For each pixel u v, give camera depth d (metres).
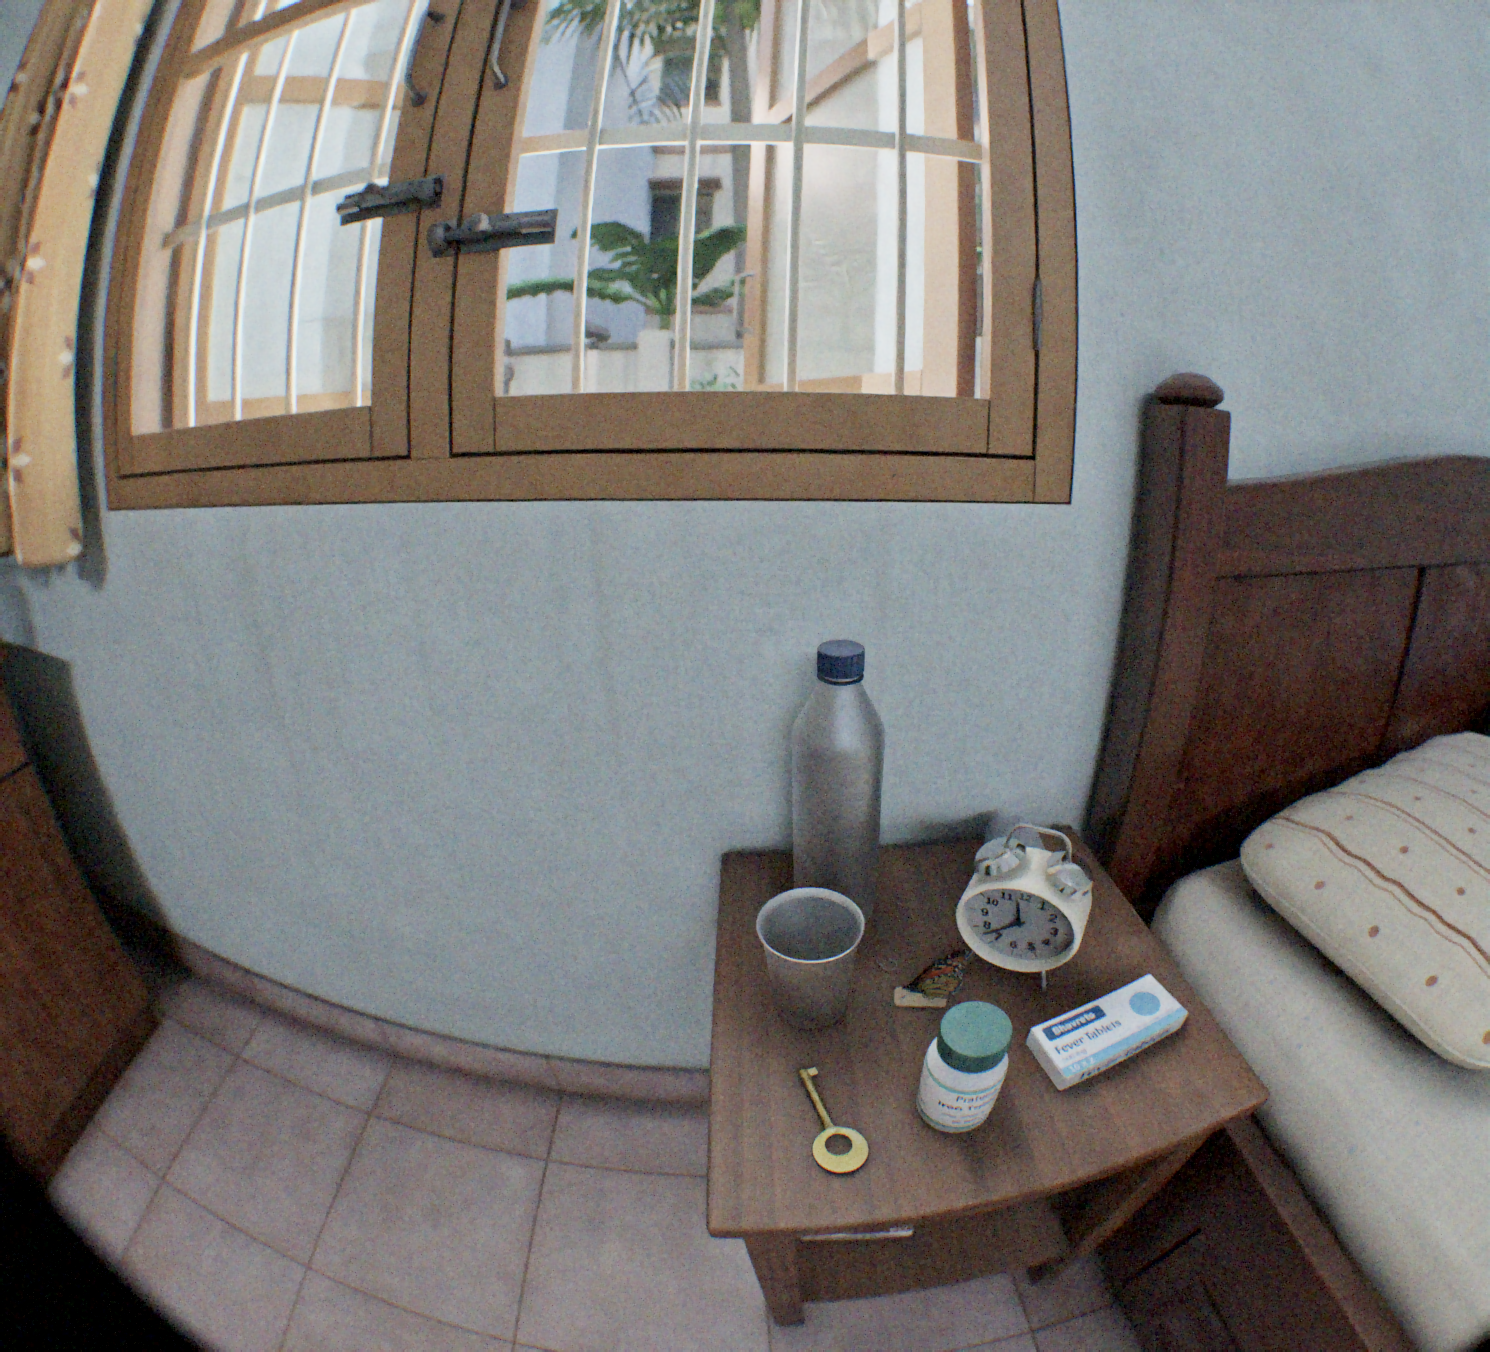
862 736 0.425
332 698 0.498
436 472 0.479
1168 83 0.484
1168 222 0.512
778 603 0.534
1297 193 0.521
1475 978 0.201
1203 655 0.517
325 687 0.495
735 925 0.456
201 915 0.519
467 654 0.509
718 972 0.400
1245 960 0.397
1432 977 0.231
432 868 0.544
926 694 0.566
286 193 0.448
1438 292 0.570
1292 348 0.552
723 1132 0.257
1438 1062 0.198
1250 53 0.483
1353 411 0.577
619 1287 0.321
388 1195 0.338
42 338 0.271
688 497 0.511
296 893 0.531
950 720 0.575
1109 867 0.552
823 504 0.523
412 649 0.501
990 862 0.384
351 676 0.497
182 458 0.429
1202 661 0.518
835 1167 0.233
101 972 0.285
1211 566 0.499
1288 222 0.526
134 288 0.375
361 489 0.471
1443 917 0.263
